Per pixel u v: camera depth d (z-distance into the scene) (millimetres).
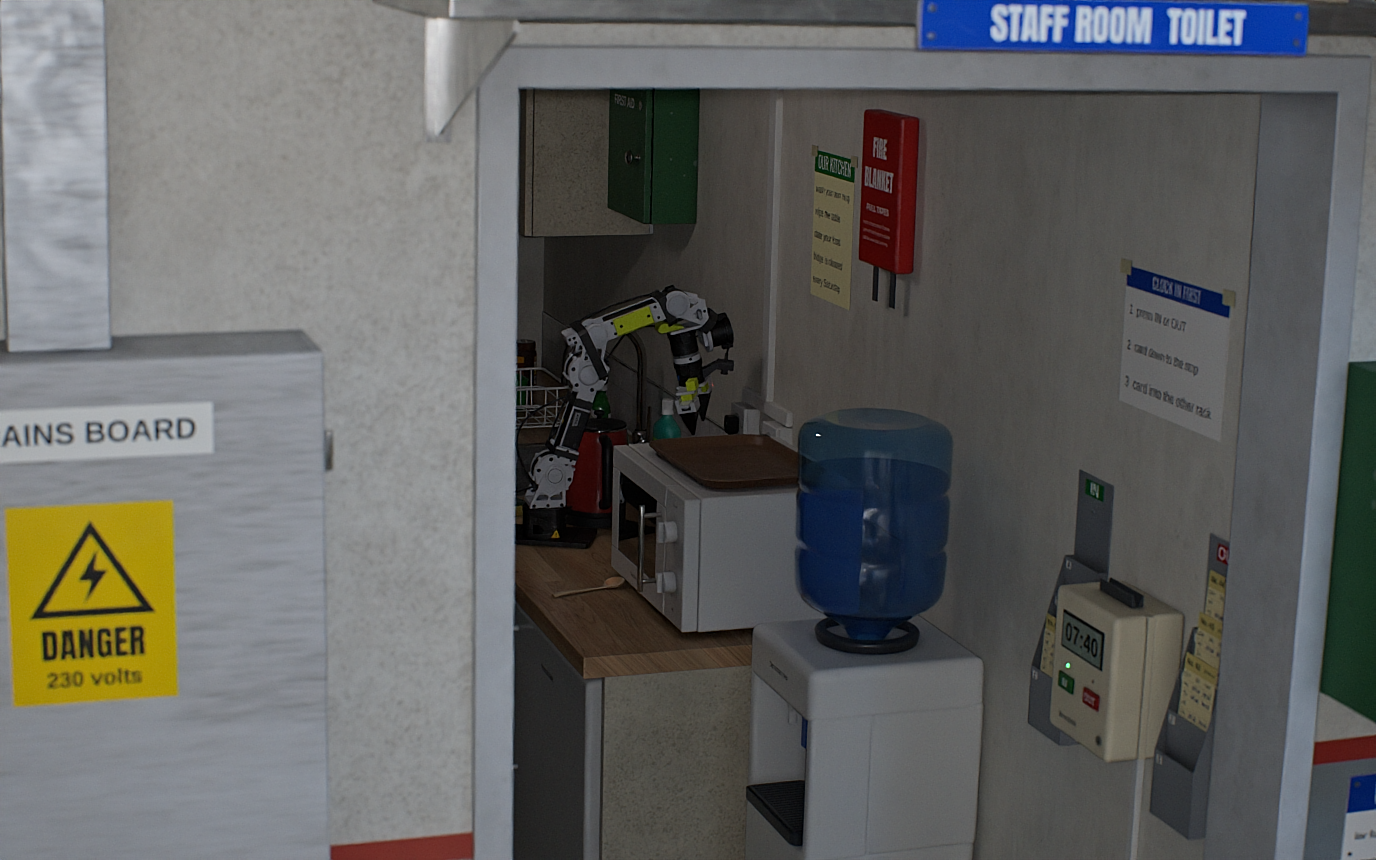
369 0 2313
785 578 4315
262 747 2298
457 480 2445
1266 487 2869
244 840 2311
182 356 2199
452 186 2379
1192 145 3294
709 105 5297
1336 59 2670
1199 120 3273
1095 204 3578
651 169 5364
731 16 2058
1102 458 3592
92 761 2245
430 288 2394
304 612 2283
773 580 4308
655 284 5741
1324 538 2801
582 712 4259
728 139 5183
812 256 4723
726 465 4475
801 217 4776
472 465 2447
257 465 2239
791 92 4800
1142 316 3451
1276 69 2647
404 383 2405
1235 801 2964
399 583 2448
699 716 4256
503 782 2521
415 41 2336
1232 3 2210
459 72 2250
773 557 4299
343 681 2450
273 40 2291
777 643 4057
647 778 4248
